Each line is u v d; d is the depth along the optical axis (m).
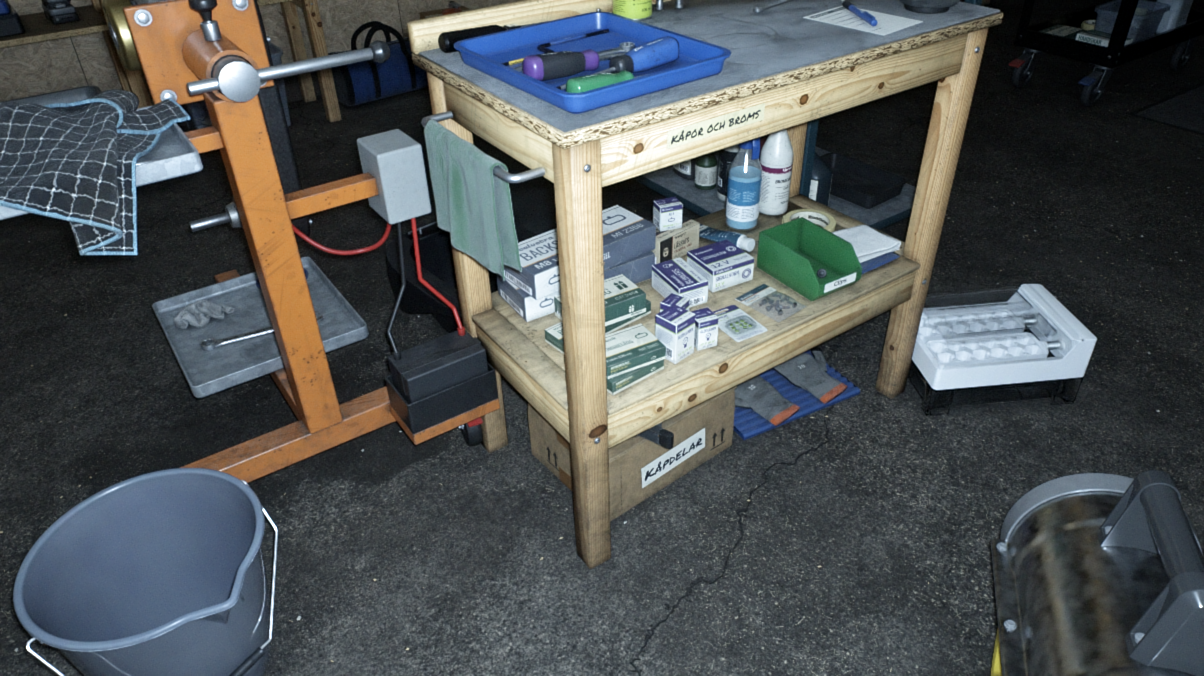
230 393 1.845
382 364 1.919
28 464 1.674
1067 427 1.683
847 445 1.657
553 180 1.062
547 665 1.274
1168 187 2.559
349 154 2.946
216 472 1.243
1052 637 0.952
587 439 1.255
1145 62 3.544
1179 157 2.741
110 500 1.222
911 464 1.608
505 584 1.401
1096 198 2.513
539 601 1.371
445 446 1.685
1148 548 1.000
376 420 1.531
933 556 1.425
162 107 1.142
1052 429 1.679
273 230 1.250
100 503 1.213
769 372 1.838
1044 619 0.985
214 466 1.400
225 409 1.800
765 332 1.407
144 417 1.785
